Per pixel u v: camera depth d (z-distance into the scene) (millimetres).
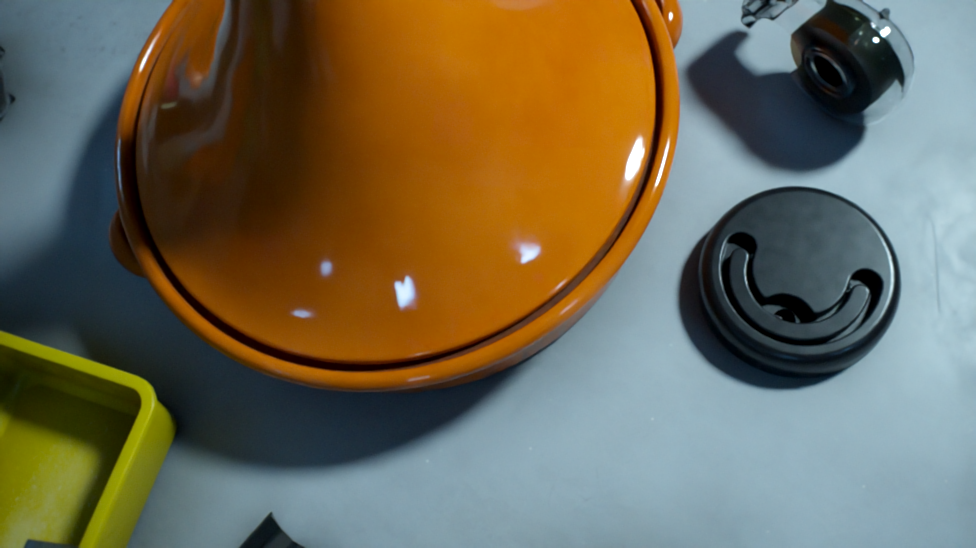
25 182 592
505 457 485
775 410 473
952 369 468
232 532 493
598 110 455
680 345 492
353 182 414
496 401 497
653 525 463
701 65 549
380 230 426
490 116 421
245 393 519
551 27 454
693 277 505
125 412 522
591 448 480
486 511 477
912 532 444
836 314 464
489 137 422
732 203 516
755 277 477
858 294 466
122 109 515
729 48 551
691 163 528
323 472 497
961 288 481
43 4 642
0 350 513
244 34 387
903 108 521
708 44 554
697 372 486
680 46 556
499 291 439
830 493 456
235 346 456
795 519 454
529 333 437
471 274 436
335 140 402
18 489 515
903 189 504
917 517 446
